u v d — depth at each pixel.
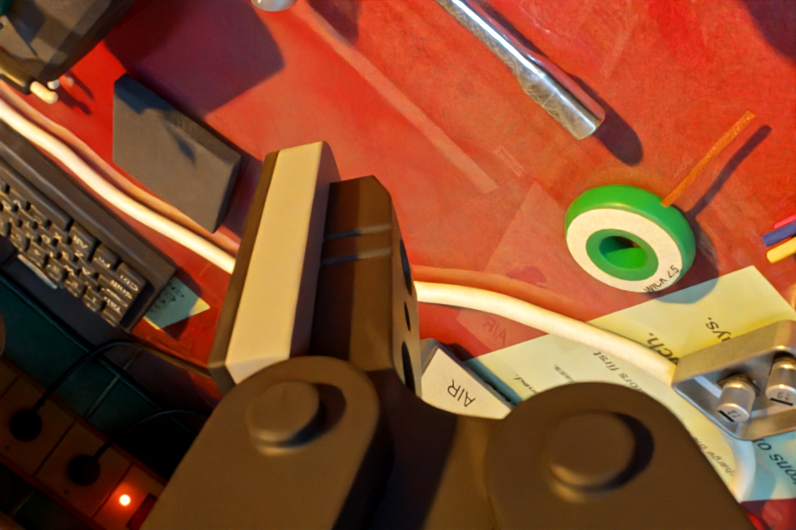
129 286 0.484
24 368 0.819
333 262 0.068
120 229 0.461
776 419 0.255
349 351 0.057
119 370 0.832
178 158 0.332
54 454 0.782
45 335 0.842
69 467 0.774
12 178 0.448
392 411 0.051
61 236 0.476
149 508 0.812
